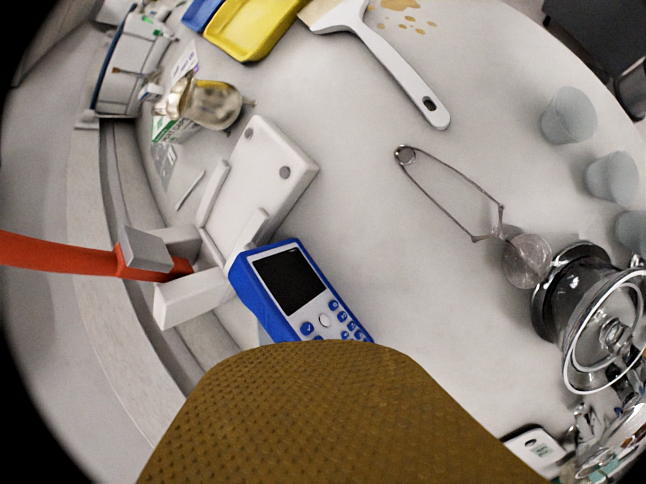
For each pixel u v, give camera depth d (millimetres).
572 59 119
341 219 229
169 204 367
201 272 229
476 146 176
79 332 129
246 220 238
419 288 207
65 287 141
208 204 251
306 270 225
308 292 206
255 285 165
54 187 177
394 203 208
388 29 187
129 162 387
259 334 198
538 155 155
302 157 212
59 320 105
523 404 168
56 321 98
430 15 169
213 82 205
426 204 198
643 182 101
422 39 177
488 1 141
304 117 233
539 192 158
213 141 294
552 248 157
